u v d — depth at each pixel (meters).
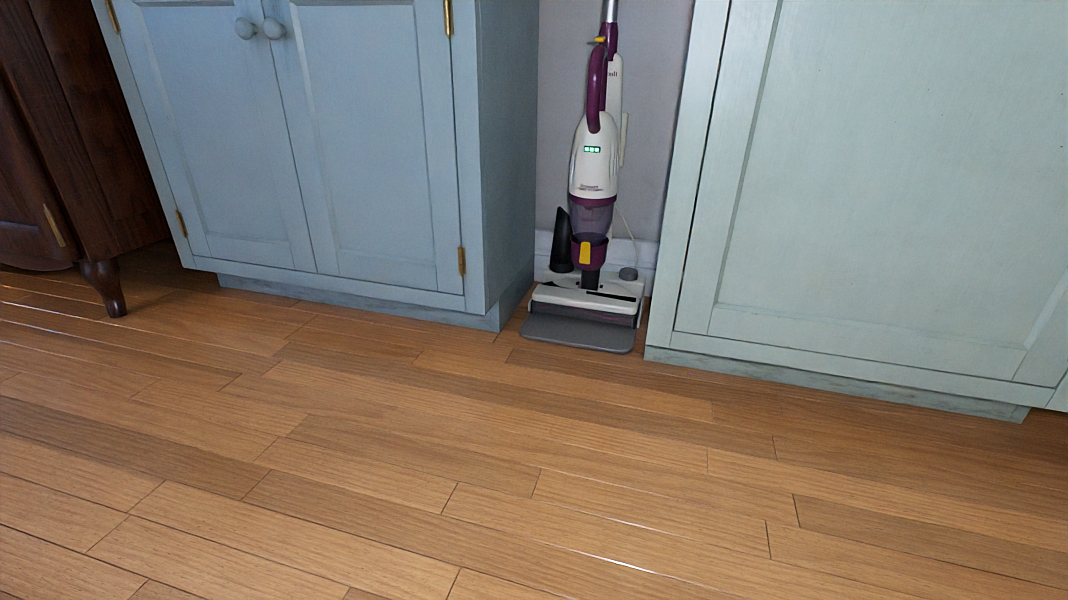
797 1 0.579
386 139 0.821
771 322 0.755
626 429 0.766
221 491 0.649
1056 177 0.584
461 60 0.722
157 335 0.990
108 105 0.959
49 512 0.617
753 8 0.588
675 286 0.774
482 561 0.566
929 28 0.557
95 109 0.939
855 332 0.726
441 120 0.772
